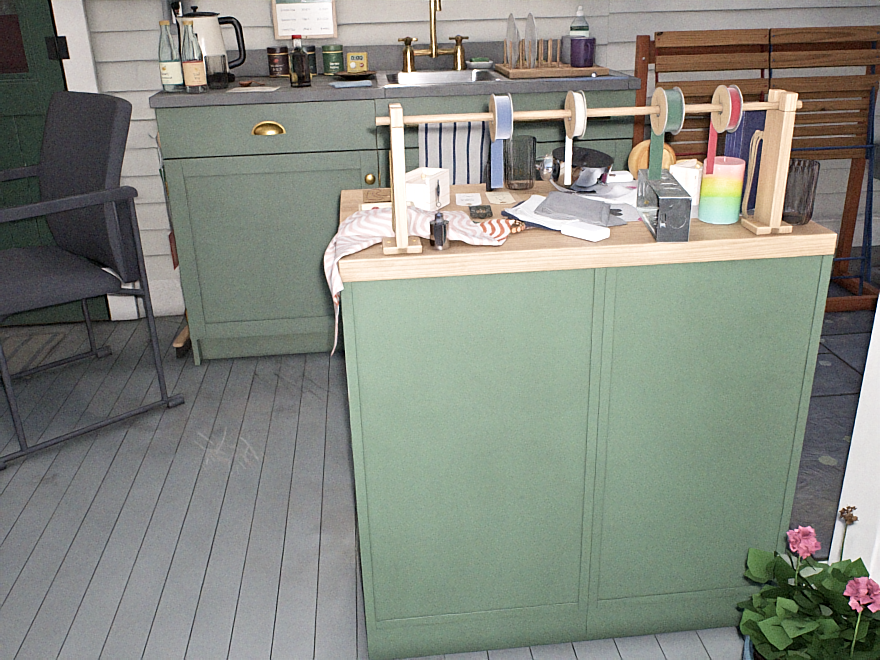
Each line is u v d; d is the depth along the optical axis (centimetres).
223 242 267.6
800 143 309.0
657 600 158.8
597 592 156.5
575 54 273.3
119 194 226.6
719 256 132.5
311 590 176.7
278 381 271.4
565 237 134.7
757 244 132.4
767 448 148.1
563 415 141.2
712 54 298.4
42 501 210.2
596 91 260.8
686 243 131.0
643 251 130.8
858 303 314.5
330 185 264.2
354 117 256.2
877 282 342.0
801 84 302.9
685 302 135.4
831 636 110.3
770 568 120.0
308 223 268.1
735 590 159.8
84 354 288.3
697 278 134.0
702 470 148.5
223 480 217.3
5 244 309.4
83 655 160.8
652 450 145.8
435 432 139.9
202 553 189.3
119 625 168.2
